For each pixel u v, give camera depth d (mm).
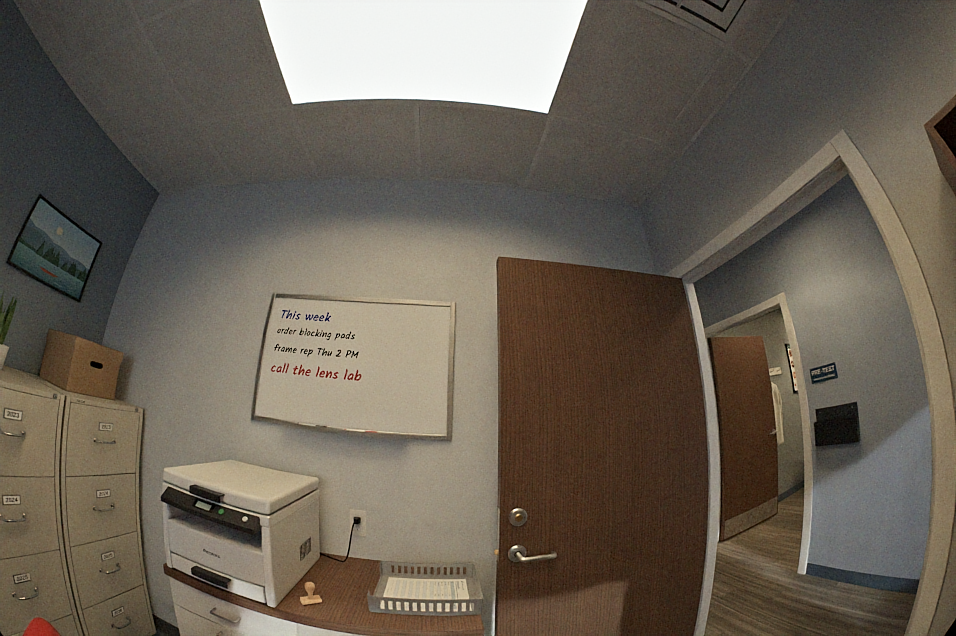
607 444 1015
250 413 1089
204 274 1280
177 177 1344
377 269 1404
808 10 377
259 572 528
